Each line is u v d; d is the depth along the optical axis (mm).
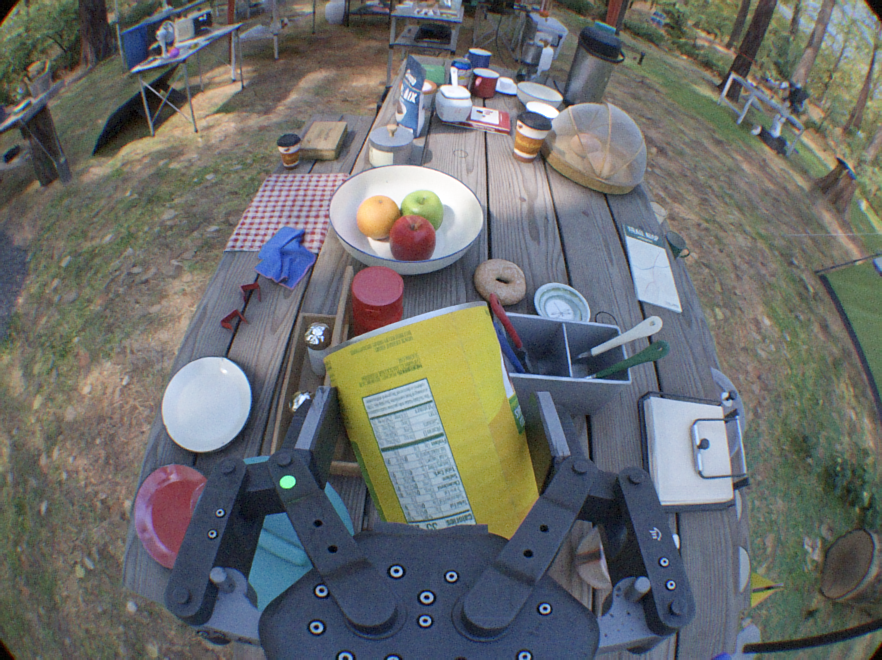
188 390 776
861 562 724
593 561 348
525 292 656
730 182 2884
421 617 75
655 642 71
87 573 741
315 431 130
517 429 155
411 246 602
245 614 74
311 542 86
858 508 1089
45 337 1179
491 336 161
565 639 69
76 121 2396
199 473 667
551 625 73
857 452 1321
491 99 1098
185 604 66
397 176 707
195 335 864
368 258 568
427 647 68
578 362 580
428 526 139
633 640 70
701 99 4805
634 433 536
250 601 80
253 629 71
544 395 151
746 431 1415
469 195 678
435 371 141
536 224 761
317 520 93
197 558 79
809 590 936
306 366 523
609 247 759
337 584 74
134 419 1111
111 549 833
